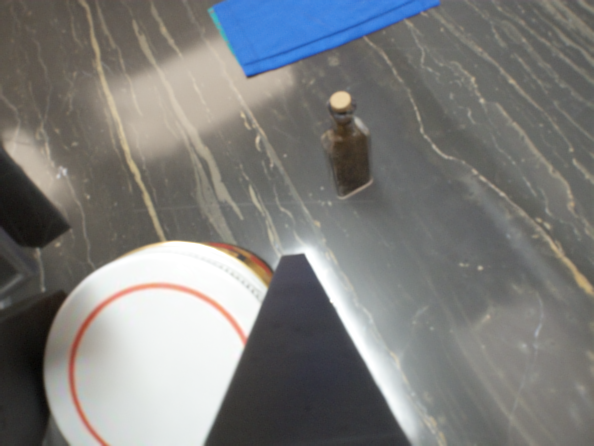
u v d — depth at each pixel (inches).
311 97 21.12
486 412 14.37
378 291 16.64
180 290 4.13
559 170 17.45
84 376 4.24
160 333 4.17
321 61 21.98
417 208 17.79
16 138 23.33
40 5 27.98
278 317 2.77
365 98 20.56
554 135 18.13
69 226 5.22
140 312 4.17
